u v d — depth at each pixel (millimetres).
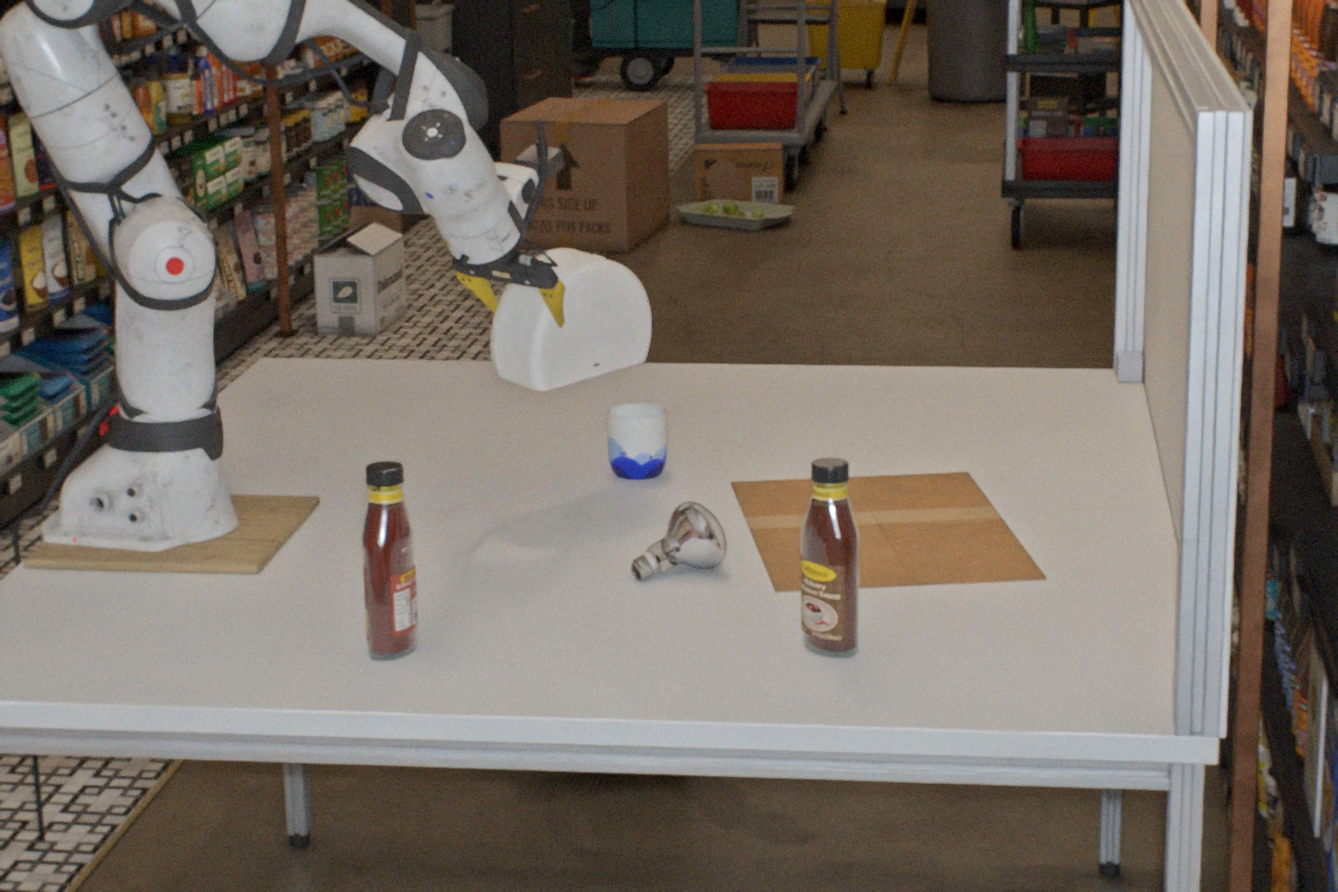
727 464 3296
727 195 9334
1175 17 2944
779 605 2766
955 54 11763
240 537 2991
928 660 2597
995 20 11690
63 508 2993
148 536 2967
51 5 2724
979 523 3027
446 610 2767
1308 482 3464
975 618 2716
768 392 3648
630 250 8622
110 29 2854
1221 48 4439
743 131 9564
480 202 2834
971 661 2592
